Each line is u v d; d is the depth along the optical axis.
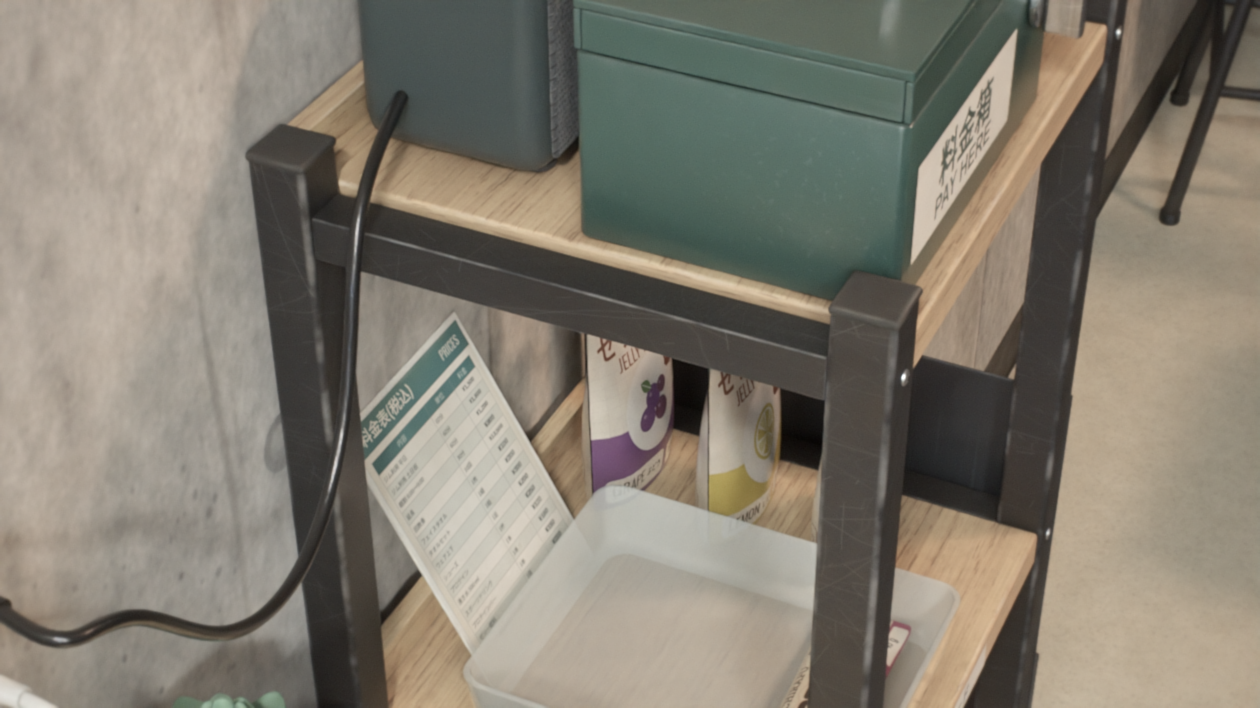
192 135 0.823
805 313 0.795
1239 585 2.070
